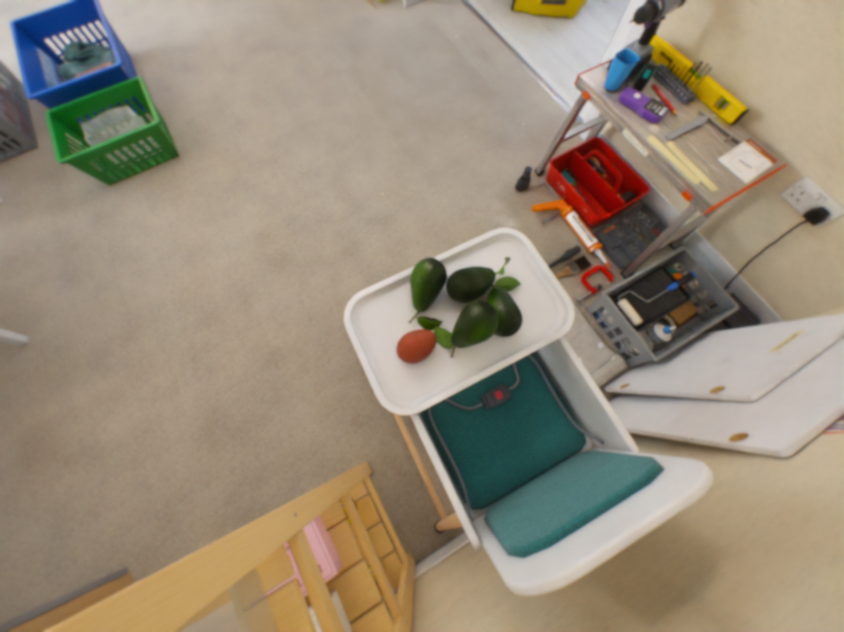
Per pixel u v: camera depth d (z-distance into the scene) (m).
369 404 1.311
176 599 0.267
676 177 1.065
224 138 1.754
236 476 1.232
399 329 0.703
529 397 0.793
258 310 1.442
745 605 0.402
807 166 1.041
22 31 1.704
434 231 1.560
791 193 1.099
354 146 1.728
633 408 1.121
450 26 2.021
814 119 0.979
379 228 1.568
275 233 1.565
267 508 1.198
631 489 0.472
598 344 1.373
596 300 1.336
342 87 1.864
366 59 1.935
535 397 0.793
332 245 1.541
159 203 1.626
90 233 1.575
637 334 1.218
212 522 1.185
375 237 1.553
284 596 0.459
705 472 0.431
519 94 1.835
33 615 0.790
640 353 1.248
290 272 1.499
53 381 1.351
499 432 0.769
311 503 0.600
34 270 1.515
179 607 0.266
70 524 1.186
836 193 1.012
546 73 1.885
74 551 1.159
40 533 1.177
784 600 0.382
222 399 1.323
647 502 0.432
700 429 0.794
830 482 0.496
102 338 1.408
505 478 0.738
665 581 0.503
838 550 0.398
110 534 1.175
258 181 1.662
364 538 0.789
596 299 1.444
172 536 1.172
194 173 1.682
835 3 0.847
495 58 1.928
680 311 1.387
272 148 1.729
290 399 1.320
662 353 1.197
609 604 0.523
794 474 0.553
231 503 1.204
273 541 0.432
